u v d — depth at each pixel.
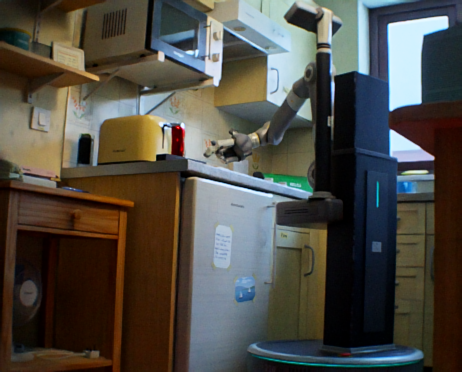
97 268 2.332
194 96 3.246
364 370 1.889
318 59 2.150
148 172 2.251
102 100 2.697
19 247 2.315
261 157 3.774
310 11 2.158
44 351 2.172
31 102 2.370
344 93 2.160
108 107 2.726
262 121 3.676
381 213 2.131
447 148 0.842
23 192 1.844
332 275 2.092
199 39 2.626
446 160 0.841
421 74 0.895
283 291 2.729
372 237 2.093
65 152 2.514
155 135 2.361
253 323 2.446
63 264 2.431
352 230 2.049
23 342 2.303
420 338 2.685
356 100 2.124
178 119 3.130
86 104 2.617
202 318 2.174
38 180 1.957
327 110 2.120
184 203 2.186
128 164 2.307
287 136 3.846
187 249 2.154
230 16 2.799
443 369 0.807
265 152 3.815
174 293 2.151
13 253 1.803
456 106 0.792
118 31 2.470
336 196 2.118
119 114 2.782
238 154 2.679
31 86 2.363
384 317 2.106
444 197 0.836
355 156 2.076
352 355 1.971
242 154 2.661
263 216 2.535
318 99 2.131
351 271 2.032
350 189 2.075
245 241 2.419
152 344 2.154
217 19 2.835
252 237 2.461
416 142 0.948
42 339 2.319
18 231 2.248
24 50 2.091
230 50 3.165
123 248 2.192
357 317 2.025
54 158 2.475
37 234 2.321
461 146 0.832
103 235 2.119
